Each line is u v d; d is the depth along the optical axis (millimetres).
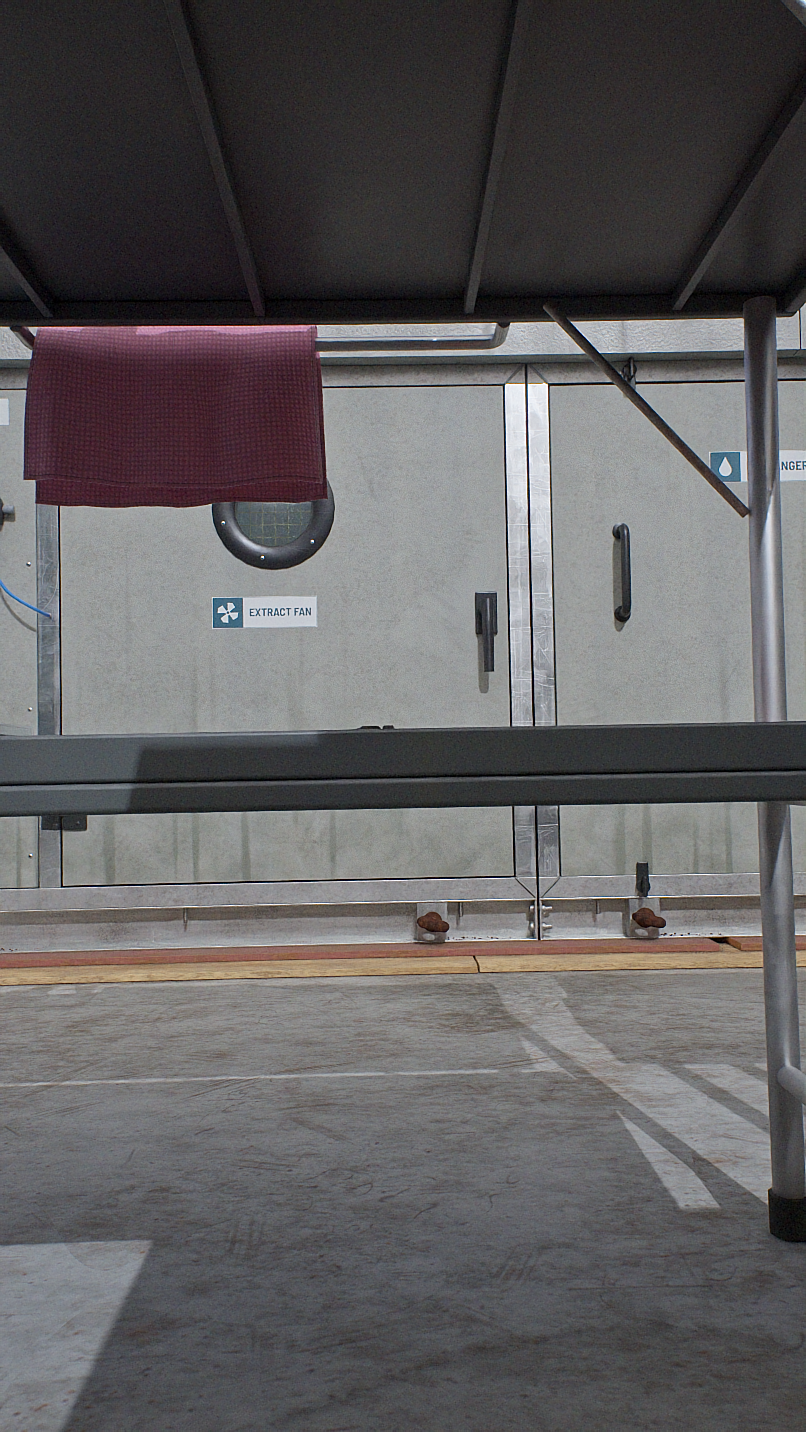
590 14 585
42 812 458
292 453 941
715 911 2181
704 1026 1546
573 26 593
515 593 2162
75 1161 1066
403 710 2148
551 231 816
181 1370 697
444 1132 1123
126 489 995
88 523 2153
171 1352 718
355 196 760
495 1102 1218
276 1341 728
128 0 568
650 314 928
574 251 848
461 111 666
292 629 2151
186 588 2151
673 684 2160
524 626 2160
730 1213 917
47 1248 877
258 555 2149
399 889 2135
